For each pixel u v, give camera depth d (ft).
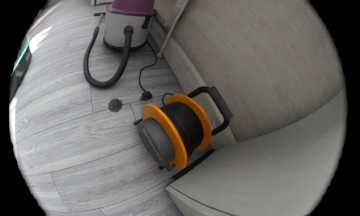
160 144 0.752
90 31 1.583
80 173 0.728
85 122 1.032
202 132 0.968
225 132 1.505
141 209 0.872
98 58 1.468
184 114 0.919
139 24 1.271
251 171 0.557
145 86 1.704
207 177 0.840
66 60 1.082
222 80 1.469
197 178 0.911
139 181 1.064
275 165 0.421
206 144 1.013
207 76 1.674
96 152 0.969
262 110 1.074
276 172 0.361
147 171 1.172
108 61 1.550
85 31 1.505
